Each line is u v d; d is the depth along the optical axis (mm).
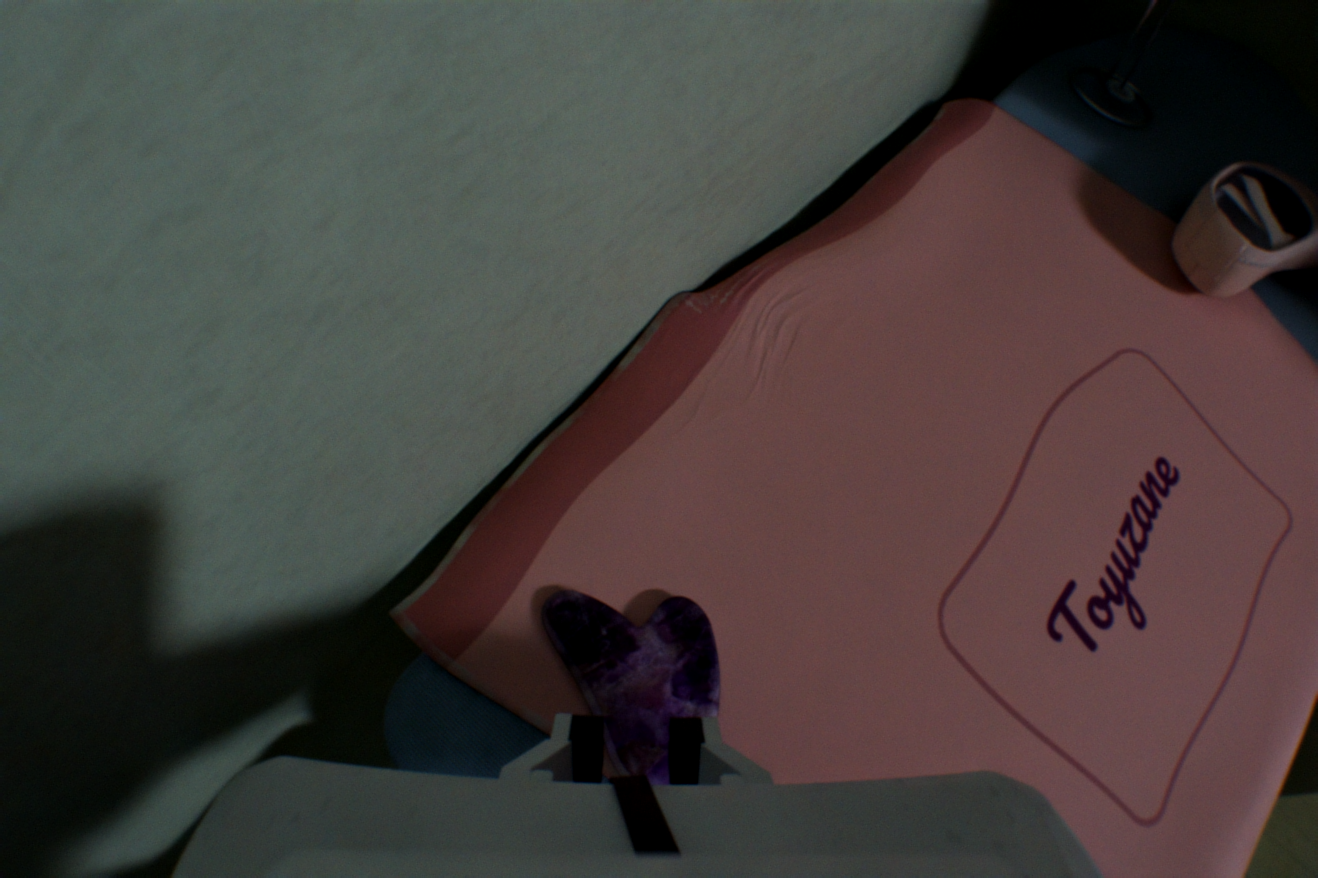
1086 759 251
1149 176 417
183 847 263
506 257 208
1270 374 349
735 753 190
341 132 131
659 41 193
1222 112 474
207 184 113
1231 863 227
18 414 103
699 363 317
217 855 117
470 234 188
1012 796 154
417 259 177
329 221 144
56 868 182
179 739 214
